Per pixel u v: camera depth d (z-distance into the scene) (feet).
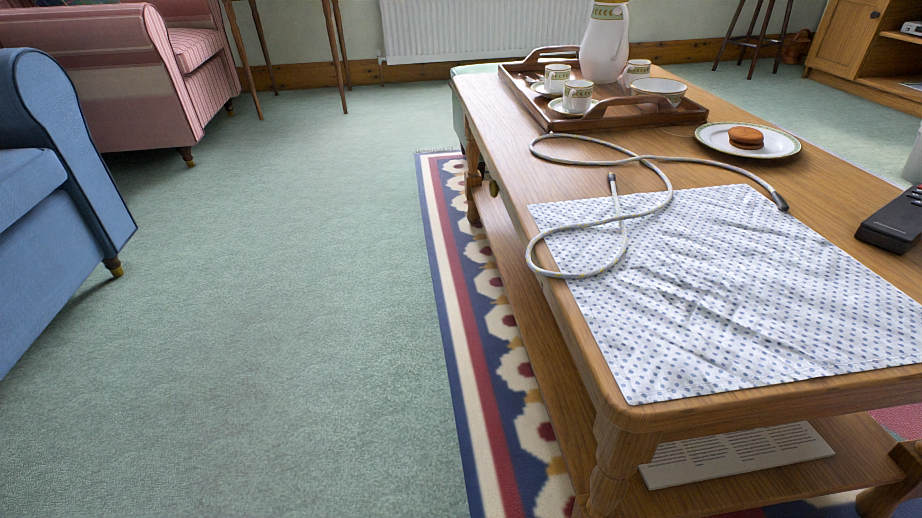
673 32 9.614
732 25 8.896
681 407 1.251
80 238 3.560
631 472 1.591
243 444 2.834
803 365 1.346
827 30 8.200
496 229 3.878
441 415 2.966
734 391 1.289
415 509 2.492
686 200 2.160
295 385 3.191
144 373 3.313
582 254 1.832
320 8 8.417
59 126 3.380
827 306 1.553
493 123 3.070
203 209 5.257
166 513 2.508
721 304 1.575
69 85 3.529
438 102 8.219
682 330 1.480
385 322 3.677
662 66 9.827
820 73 8.553
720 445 2.217
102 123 5.571
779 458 2.156
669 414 1.240
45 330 3.703
